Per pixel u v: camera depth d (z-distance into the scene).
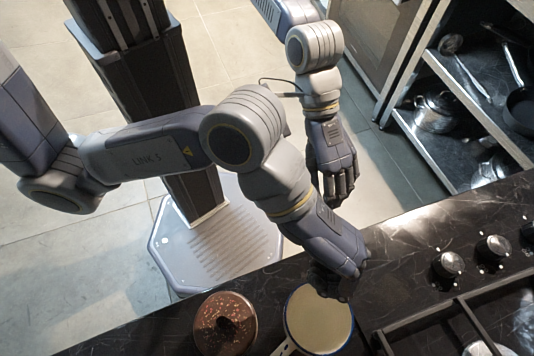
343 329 0.470
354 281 0.352
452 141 1.557
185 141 0.321
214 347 0.447
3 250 1.472
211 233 1.256
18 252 1.468
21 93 0.365
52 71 1.962
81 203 0.452
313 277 0.379
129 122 0.785
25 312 1.359
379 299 0.544
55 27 2.131
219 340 0.450
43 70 1.963
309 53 0.477
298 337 0.510
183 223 1.274
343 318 0.476
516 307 0.547
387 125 1.775
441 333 0.525
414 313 0.536
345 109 1.887
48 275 1.423
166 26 0.621
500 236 0.570
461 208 0.634
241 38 2.149
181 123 0.317
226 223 1.276
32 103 0.382
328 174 0.538
